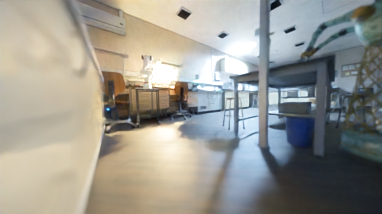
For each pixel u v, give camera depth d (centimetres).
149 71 219.7
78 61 45.0
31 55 17.9
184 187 62.3
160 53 332.4
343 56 514.6
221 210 49.0
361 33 88.7
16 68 14.9
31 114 17.1
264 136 109.4
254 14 289.0
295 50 514.3
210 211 48.6
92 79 77.5
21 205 14.3
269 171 74.4
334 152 98.1
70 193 18.7
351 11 85.3
